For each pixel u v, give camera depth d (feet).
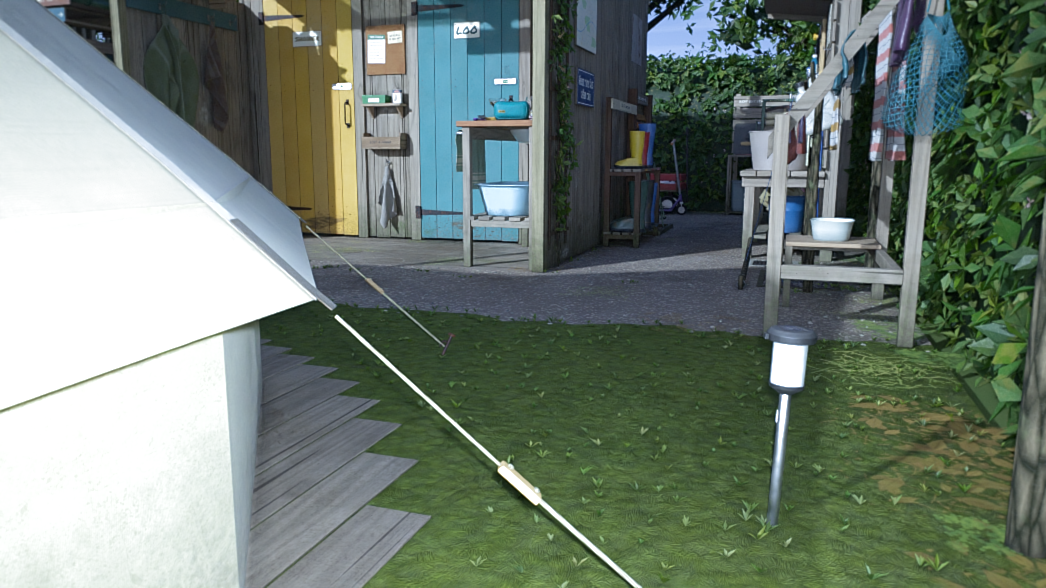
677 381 7.502
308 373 7.709
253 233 3.284
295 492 4.999
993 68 6.967
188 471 3.179
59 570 2.616
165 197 3.050
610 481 5.205
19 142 2.711
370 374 7.719
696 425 6.284
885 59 10.264
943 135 9.660
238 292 2.951
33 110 2.889
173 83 17.760
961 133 8.534
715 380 7.538
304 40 19.941
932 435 6.071
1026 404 4.175
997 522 4.635
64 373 2.176
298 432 6.075
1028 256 5.797
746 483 5.178
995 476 5.291
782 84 28.775
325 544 4.334
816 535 4.472
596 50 17.207
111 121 3.144
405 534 4.450
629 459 5.581
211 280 2.892
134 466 2.895
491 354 8.499
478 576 4.031
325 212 20.587
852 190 21.492
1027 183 6.097
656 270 14.676
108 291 2.501
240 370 4.094
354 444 5.827
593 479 5.131
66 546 2.637
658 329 9.724
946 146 10.169
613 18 18.569
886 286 12.948
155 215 2.933
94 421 2.715
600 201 18.412
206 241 3.034
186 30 18.547
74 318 2.332
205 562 3.315
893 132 10.396
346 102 19.771
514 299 11.720
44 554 2.559
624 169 18.009
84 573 2.712
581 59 16.065
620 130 20.078
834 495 4.998
